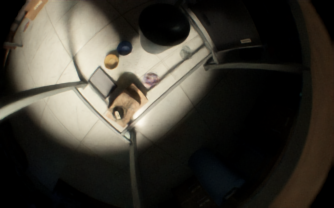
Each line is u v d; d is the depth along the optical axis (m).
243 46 0.539
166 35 0.647
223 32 0.593
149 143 0.847
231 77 0.977
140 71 0.676
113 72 0.615
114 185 0.855
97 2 0.381
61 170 0.568
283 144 0.583
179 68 0.762
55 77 0.435
